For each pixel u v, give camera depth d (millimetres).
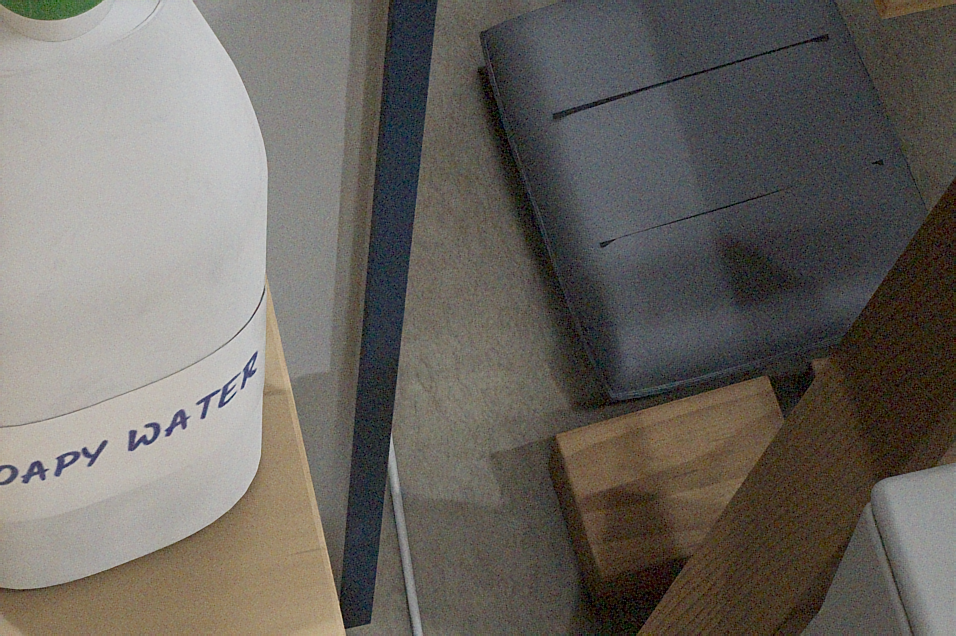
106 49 526
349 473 1237
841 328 1526
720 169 1560
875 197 1543
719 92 1585
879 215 1537
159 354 599
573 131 1580
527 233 1598
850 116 1571
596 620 1480
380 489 1243
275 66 972
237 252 584
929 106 1623
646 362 1513
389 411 1182
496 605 1488
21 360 582
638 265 1532
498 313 1574
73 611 676
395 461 1528
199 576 679
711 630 1226
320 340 1142
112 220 556
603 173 1564
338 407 1195
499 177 1618
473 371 1557
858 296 1523
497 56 1622
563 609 1484
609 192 1558
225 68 565
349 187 1048
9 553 659
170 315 588
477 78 1652
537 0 1676
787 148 1563
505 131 1608
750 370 1546
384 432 1197
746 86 1585
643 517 1465
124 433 622
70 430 612
